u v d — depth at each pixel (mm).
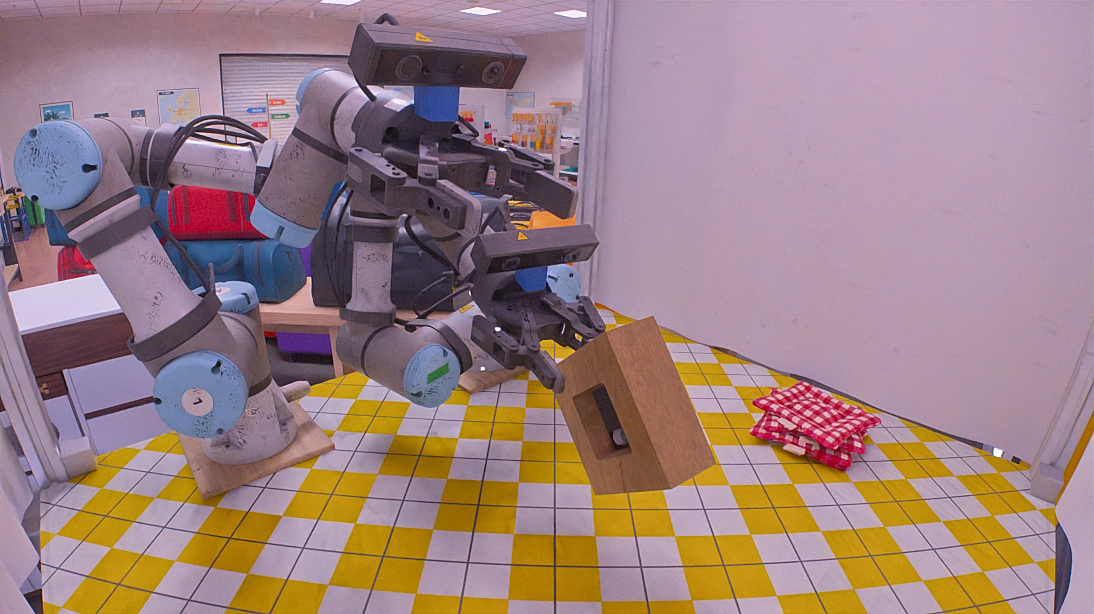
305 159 419
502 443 693
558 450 685
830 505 591
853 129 743
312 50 8873
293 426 653
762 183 882
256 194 476
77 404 1138
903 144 697
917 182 698
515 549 520
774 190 867
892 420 777
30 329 1014
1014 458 1556
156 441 626
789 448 675
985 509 570
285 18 8305
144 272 406
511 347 463
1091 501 478
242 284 593
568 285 764
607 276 1183
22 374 462
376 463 635
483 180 358
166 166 416
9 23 5227
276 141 518
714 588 478
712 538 542
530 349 467
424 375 581
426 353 587
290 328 2260
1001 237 627
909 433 741
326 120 403
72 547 435
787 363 923
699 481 634
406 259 1937
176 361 425
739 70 839
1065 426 572
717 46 862
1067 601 400
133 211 398
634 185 1056
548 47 11063
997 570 474
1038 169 570
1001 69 571
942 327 717
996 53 569
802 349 901
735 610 453
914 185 702
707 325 1017
